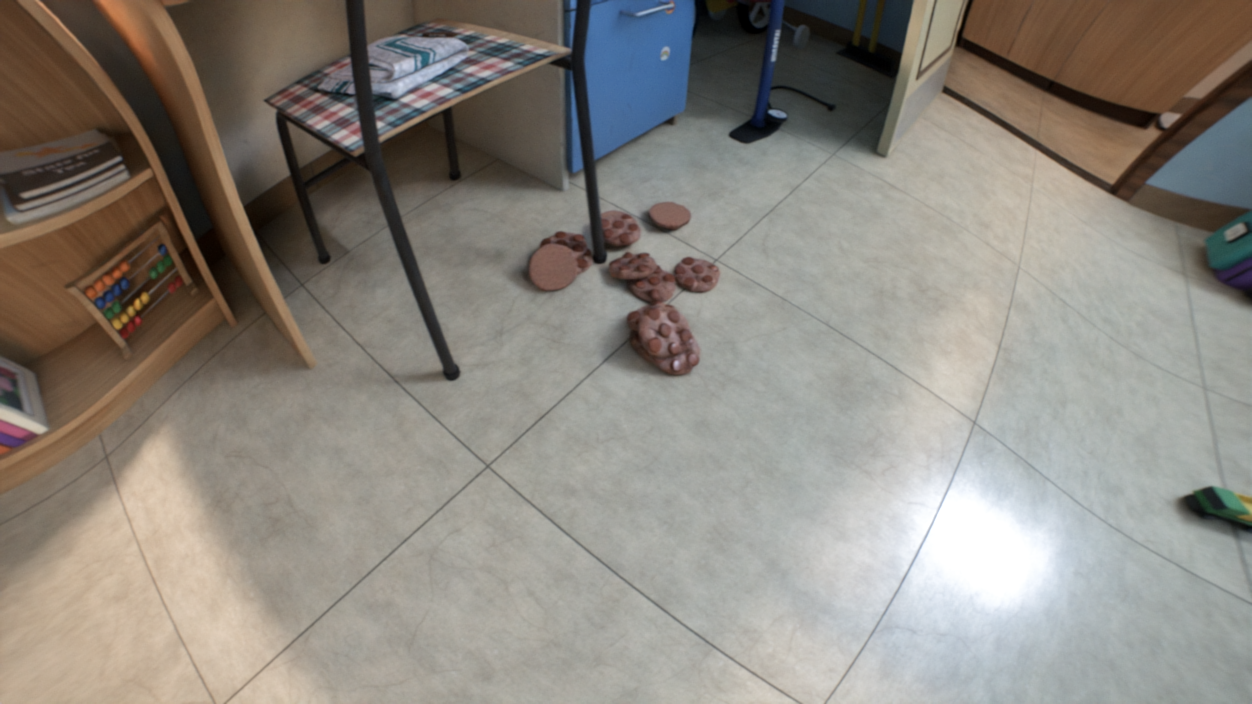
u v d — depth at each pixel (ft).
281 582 2.319
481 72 2.555
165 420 2.835
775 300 3.522
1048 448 2.817
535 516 2.634
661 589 2.424
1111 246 4.305
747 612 2.348
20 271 2.470
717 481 2.761
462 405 3.008
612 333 3.330
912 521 2.593
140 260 3.072
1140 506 2.516
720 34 6.497
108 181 2.078
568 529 2.598
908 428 2.944
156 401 2.919
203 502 2.529
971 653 2.094
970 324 3.455
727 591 2.414
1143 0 5.911
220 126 3.130
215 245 3.663
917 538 2.532
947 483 2.719
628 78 3.858
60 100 2.256
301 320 3.366
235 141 3.325
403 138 4.699
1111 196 5.020
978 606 2.251
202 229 3.497
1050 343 3.376
